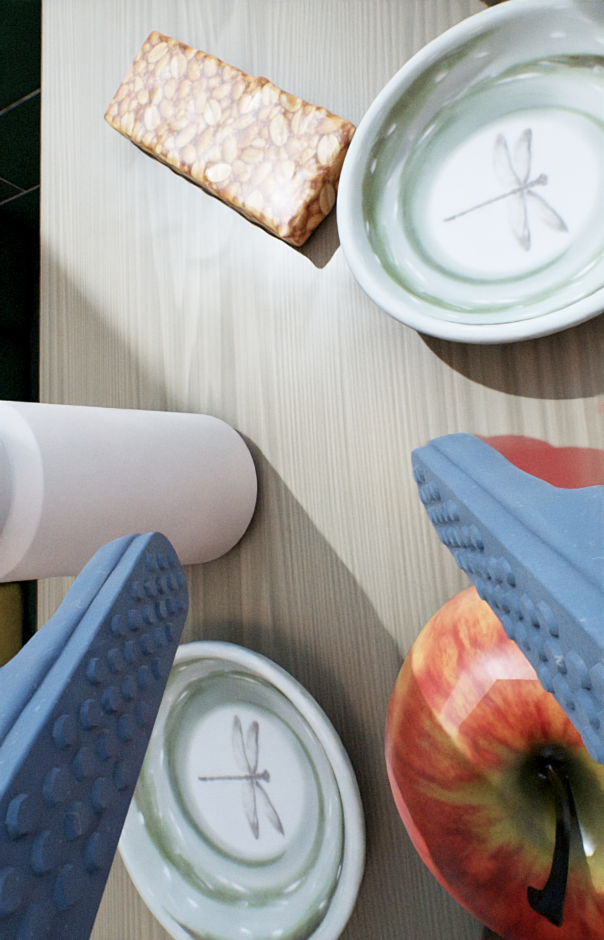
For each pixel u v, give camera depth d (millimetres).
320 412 178
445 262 154
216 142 189
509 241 147
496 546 54
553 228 142
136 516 136
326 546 173
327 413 177
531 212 145
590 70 137
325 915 142
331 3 190
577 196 140
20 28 445
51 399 240
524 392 150
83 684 54
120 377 221
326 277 181
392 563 163
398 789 99
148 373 215
